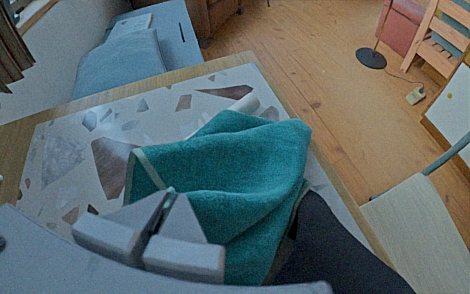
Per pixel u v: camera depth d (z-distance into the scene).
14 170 0.126
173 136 0.174
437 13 1.873
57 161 0.144
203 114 0.193
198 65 0.255
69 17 0.695
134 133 0.176
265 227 0.096
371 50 1.450
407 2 1.376
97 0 1.053
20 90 0.348
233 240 0.095
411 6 1.315
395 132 0.918
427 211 0.279
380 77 1.250
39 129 0.172
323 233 0.093
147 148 0.115
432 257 0.197
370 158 0.833
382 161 0.809
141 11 1.061
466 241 0.378
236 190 0.123
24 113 0.346
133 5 1.593
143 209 0.064
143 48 0.561
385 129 0.943
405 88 1.153
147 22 0.896
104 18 1.144
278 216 0.102
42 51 0.481
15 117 0.307
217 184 0.125
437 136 0.813
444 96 0.723
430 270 0.178
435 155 0.761
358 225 0.109
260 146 0.139
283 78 1.292
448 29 0.844
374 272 0.070
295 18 1.923
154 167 0.111
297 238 0.088
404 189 0.336
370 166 0.802
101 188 0.132
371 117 1.014
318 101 1.133
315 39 1.627
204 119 0.188
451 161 0.705
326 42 1.590
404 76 1.242
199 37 1.479
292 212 0.110
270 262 0.082
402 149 0.835
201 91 0.216
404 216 0.289
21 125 0.176
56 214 0.104
